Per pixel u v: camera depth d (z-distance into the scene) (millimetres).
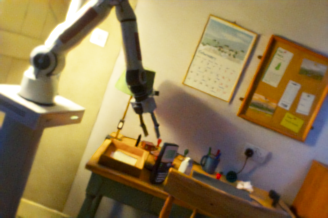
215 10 1630
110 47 1664
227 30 1641
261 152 1749
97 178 1229
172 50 1667
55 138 1754
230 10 1629
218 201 940
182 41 1659
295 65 1667
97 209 1830
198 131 1743
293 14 1630
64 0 1875
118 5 1145
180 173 960
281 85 1686
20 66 1808
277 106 1706
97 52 1669
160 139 1674
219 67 1675
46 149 1766
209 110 1722
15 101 1151
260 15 1632
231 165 1776
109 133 1748
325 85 1684
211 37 1648
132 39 1168
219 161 1673
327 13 1628
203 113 1725
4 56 1701
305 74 1674
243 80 1692
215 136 1748
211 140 1752
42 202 1822
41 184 1802
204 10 1630
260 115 1715
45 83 1181
